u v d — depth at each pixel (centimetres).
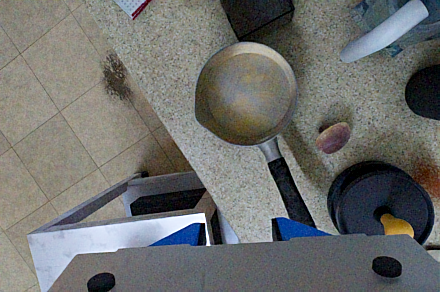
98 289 7.5
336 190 52.0
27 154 160.4
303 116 51.8
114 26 53.5
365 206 47.3
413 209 46.5
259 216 55.3
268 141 46.5
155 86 54.2
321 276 7.6
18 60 153.5
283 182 46.4
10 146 160.9
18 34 151.5
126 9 51.8
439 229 51.8
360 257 8.2
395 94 49.6
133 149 152.9
